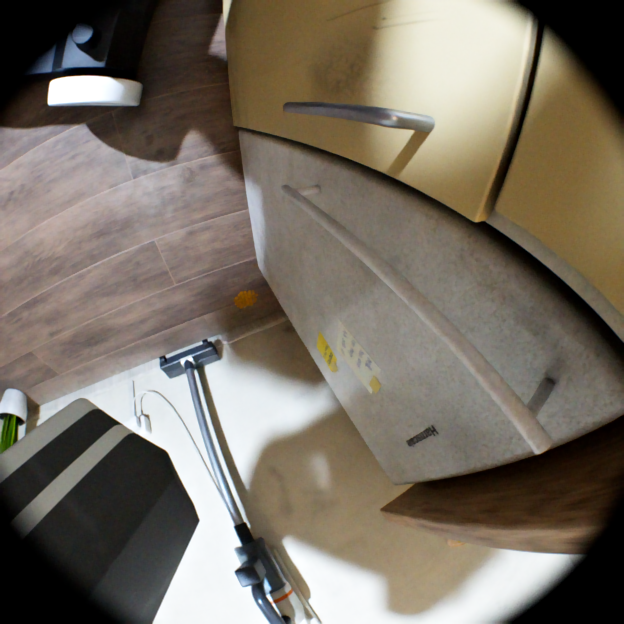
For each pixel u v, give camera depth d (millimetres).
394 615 335
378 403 338
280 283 624
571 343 83
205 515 564
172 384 879
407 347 232
